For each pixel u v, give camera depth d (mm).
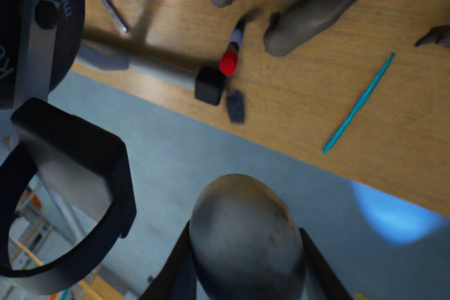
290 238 67
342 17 261
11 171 170
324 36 279
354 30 261
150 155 2083
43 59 193
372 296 1585
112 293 6485
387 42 252
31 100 169
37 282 122
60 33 230
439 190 307
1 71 182
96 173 129
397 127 292
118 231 156
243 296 64
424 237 1153
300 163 1294
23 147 179
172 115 1631
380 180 341
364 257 1429
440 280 1240
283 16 255
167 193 2314
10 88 193
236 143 1461
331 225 1426
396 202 1128
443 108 258
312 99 328
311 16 229
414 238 1184
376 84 279
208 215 76
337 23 266
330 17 217
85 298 6430
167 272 76
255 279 63
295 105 345
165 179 2180
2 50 179
